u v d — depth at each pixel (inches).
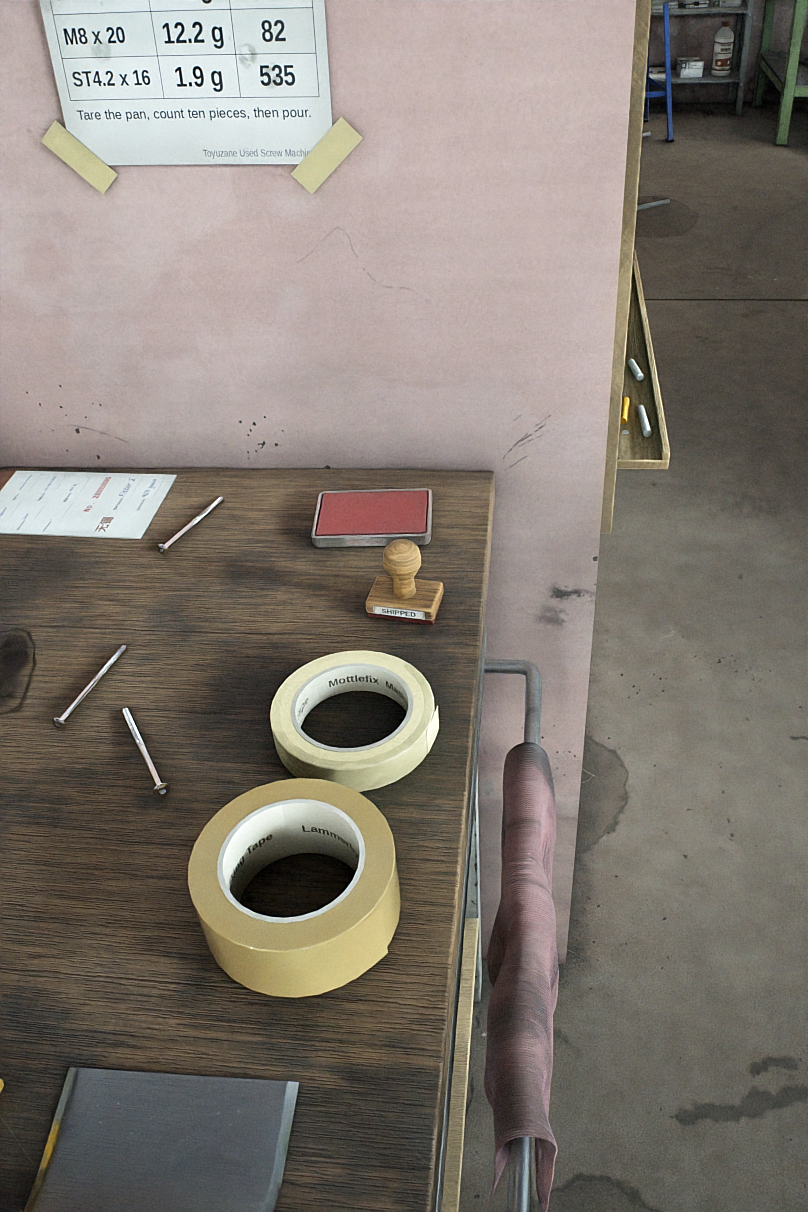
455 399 35.02
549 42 27.47
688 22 186.03
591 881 61.71
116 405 36.72
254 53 28.36
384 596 30.43
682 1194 47.69
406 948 22.08
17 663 30.03
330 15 27.64
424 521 33.50
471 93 28.57
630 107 30.10
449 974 21.56
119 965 22.15
